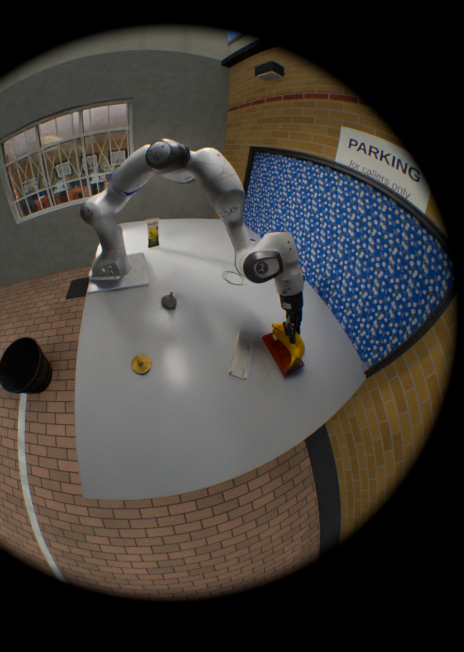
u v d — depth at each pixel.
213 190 0.331
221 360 0.520
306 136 0.413
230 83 0.524
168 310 0.654
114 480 0.279
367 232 0.344
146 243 1.013
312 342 0.552
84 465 0.295
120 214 1.819
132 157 0.362
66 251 2.004
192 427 0.388
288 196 0.769
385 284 0.310
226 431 0.375
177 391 0.456
